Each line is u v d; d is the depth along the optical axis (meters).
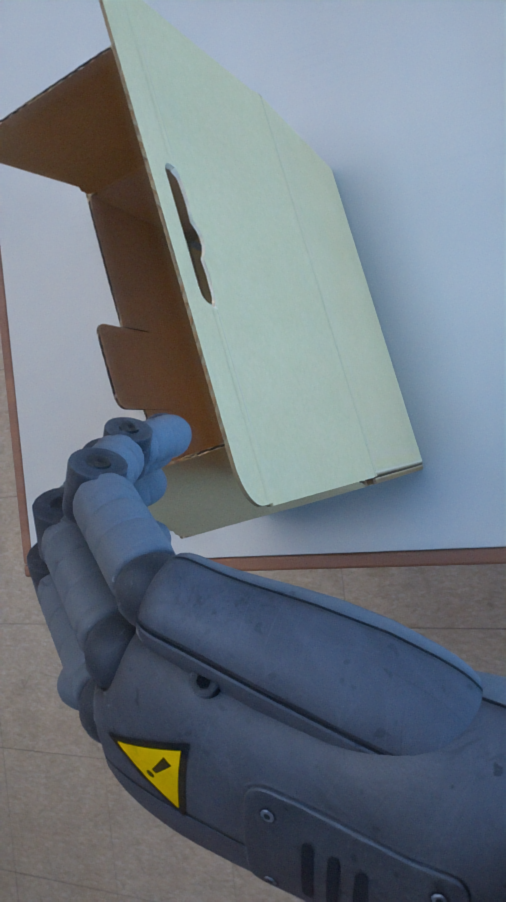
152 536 0.139
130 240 0.474
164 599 0.125
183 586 0.126
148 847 1.522
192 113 0.306
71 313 0.614
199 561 0.132
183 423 0.189
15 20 0.629
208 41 0.547
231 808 0.129
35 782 1.655
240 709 0.125
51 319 0.624
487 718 0.113
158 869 1.513
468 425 0.474
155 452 0.181
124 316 0.440
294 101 0.519
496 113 0.459
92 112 0.346
